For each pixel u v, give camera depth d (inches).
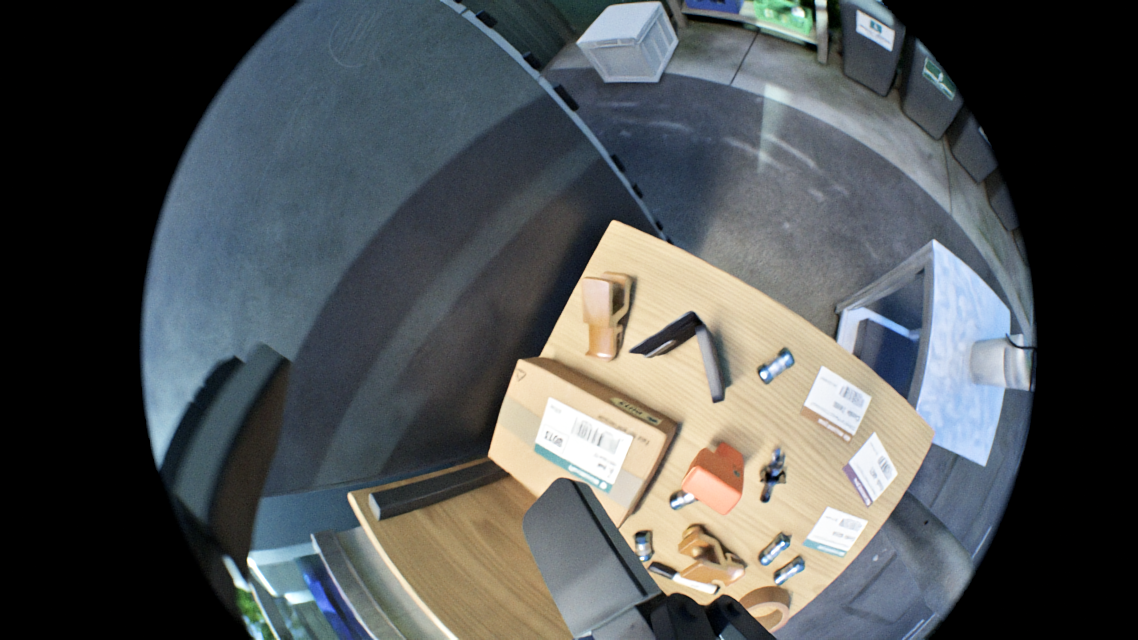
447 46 6.04
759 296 15.04
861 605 24.69
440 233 11.55
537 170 13.70
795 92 38.76
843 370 12.53
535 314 20.31
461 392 18.08
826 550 11.33
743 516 14.46
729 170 47.66
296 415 8.57
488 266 14.89
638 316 18.15
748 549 13.96
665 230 53.25
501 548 14.59
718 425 15.73
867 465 11.02
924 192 25.12
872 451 10.98
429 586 9.65
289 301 6.90
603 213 20.14
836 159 36.72
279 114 2.87
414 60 5.61
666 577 15.41
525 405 17.17
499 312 17.39
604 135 59.87
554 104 11.68
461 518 15.15
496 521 16.47
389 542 10.55
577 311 19.95
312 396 9.19
